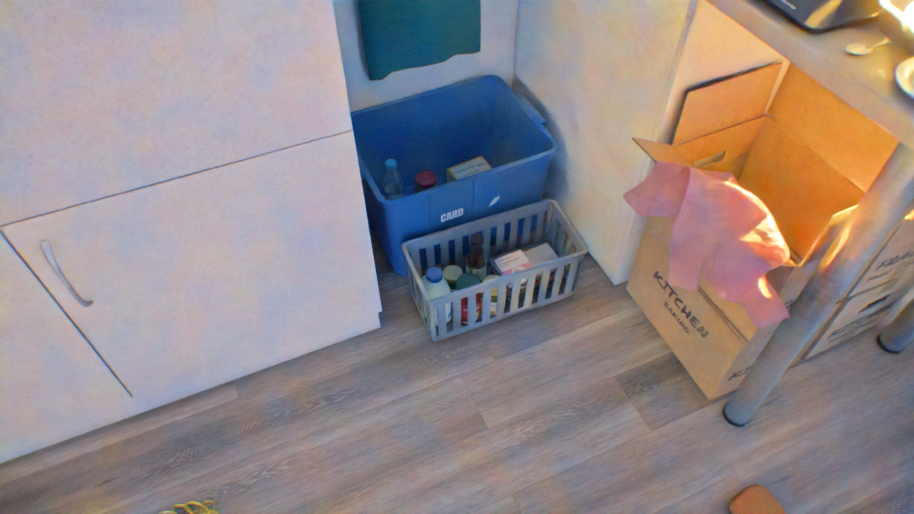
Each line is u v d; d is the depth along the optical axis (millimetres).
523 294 1801
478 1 1771
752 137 1556
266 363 1682
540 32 1790
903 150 950
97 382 1387
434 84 1947
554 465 1520
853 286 1468
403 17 1692
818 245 1180
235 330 1450
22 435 1408
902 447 1541
